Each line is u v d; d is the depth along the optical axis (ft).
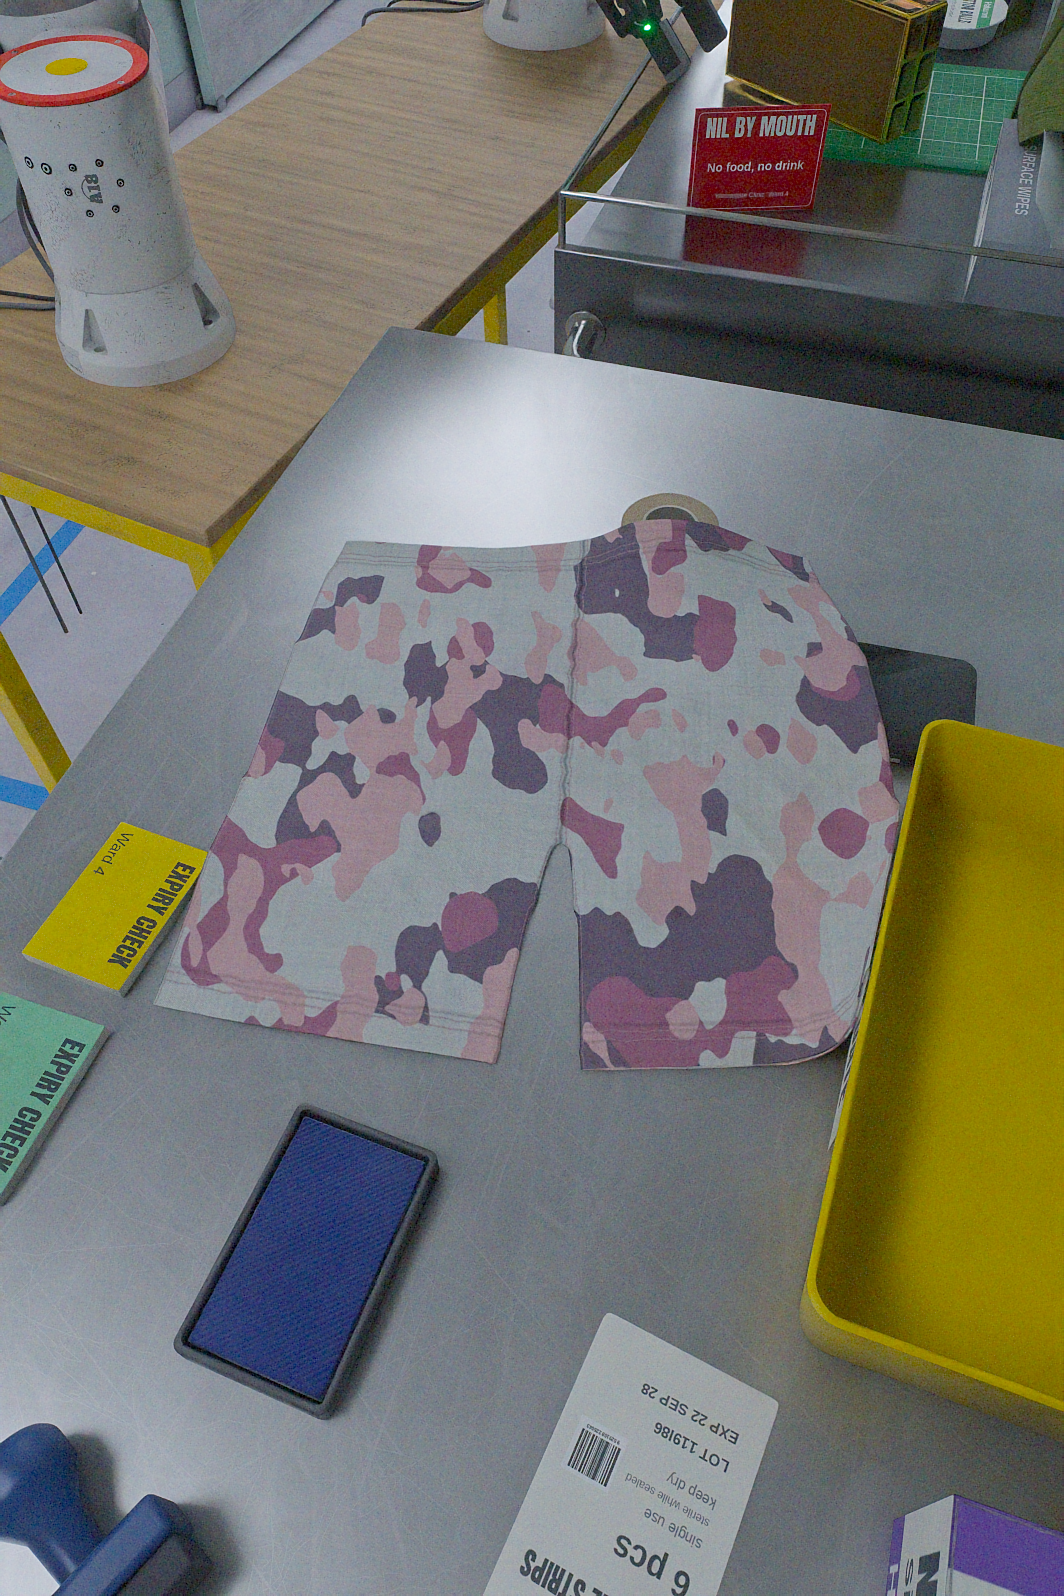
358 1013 1.573
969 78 3.670
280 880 1.706
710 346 2.949
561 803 1.786
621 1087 1.512
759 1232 1.398
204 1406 1.291
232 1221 1.414
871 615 2.039
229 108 10.158
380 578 2.103
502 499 2.248
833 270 2.997
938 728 1.633
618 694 1.907
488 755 1.843
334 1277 1.340
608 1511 1.219
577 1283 1.365
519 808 1.781
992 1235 1.379
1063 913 1.648
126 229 2.874
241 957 1.629
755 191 3.148
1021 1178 1.420
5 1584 1.195
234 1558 1.205
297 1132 1.446
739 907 1.668
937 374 2.818
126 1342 1.333
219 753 1.867
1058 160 2.934
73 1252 1.395
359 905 1.679
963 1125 1.462
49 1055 1.526
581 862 1.719
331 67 4.403
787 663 1.919
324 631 2.022
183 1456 1.262
